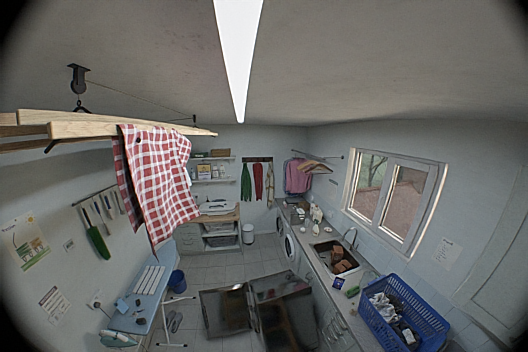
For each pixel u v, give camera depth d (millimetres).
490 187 379
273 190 2653
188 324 1172
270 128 2456
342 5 141
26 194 259
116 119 277
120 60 225
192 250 2160
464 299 291
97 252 693
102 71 239
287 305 983
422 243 759
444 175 692
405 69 274
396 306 662
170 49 243
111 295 690
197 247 2173
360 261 1266
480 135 418
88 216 678
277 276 1388
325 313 1055
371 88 460
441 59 182
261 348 1028
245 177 2445
